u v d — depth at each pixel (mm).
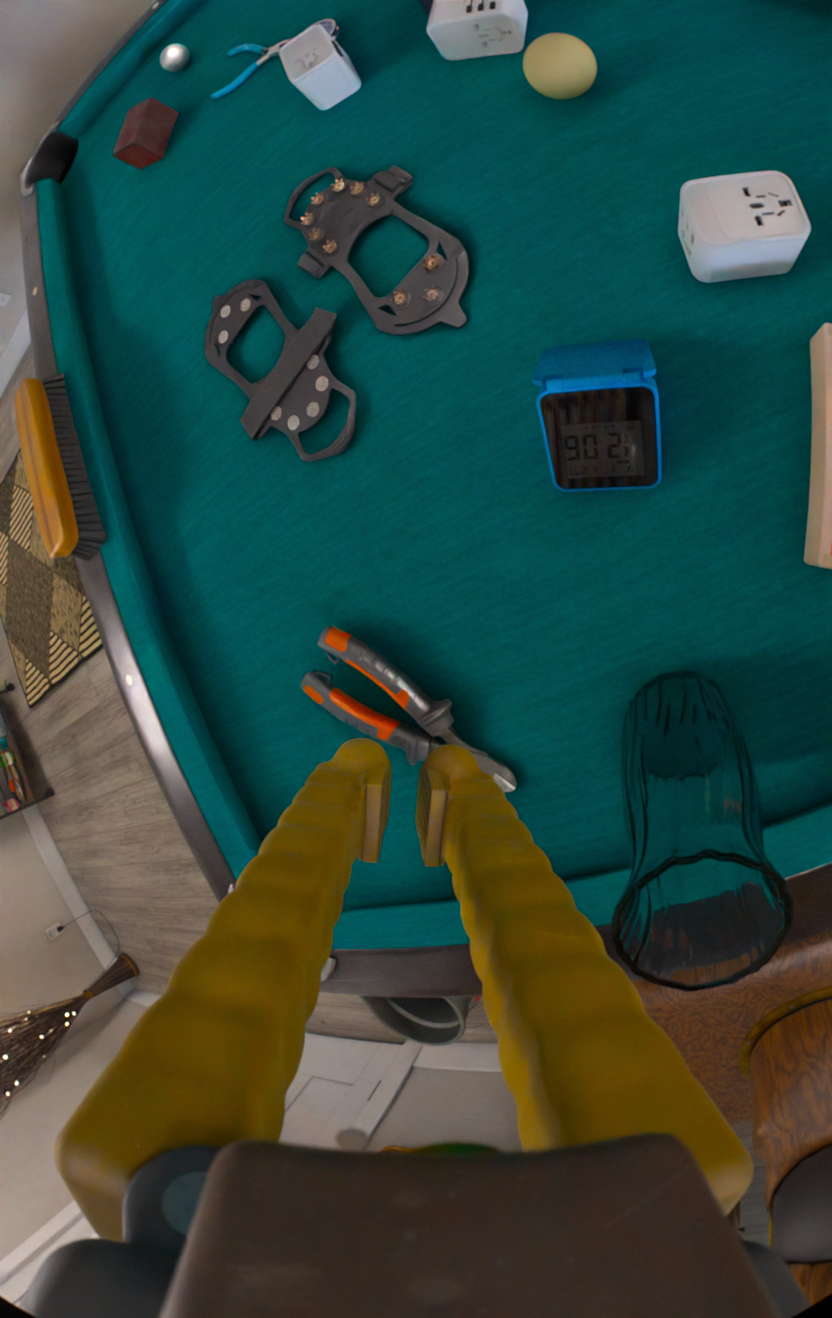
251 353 421
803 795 291
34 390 453
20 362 1915
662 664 325
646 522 314
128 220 471
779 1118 275
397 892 454
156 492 501
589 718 352
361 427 388
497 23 233
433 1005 1285
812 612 275
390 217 344
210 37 376
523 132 285
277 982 75
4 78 679
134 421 502
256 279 396
